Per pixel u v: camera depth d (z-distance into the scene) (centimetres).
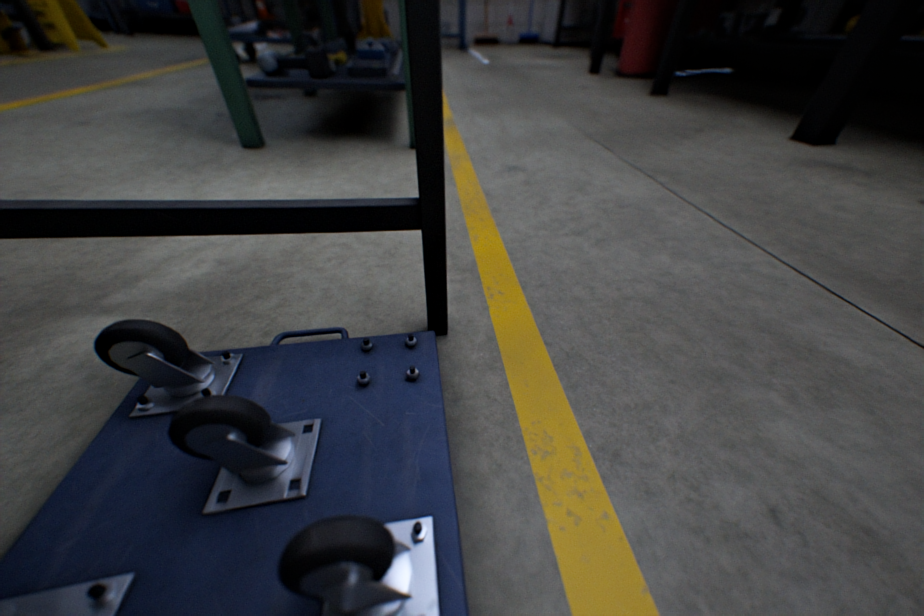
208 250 79.5
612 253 79.7
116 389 51.0
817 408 49.1
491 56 403.8
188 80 239.9
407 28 35.5
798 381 52.5
